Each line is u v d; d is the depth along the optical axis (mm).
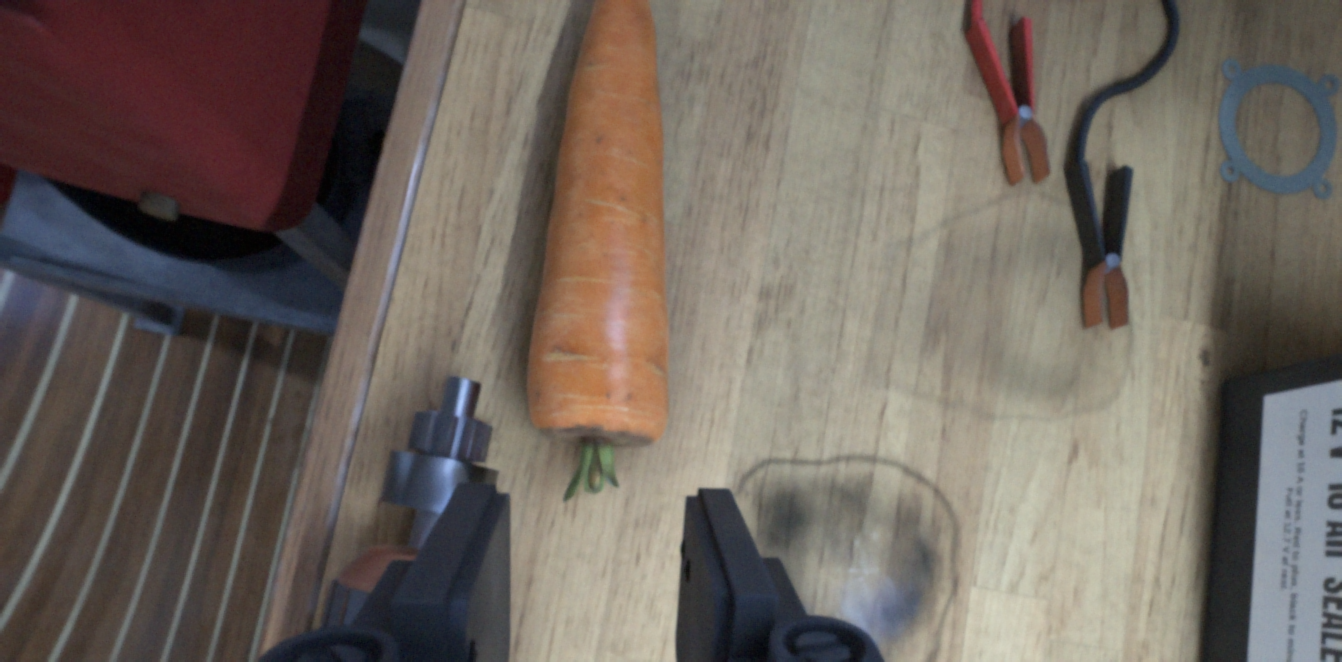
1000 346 393
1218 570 396
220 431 1125
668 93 370
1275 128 440
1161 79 428
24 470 1079
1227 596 387
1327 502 339
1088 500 395
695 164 370
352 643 74
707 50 376
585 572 342
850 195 384
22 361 1090
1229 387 408
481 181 349
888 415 378
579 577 342
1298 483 355
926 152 395
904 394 380
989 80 399
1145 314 411
